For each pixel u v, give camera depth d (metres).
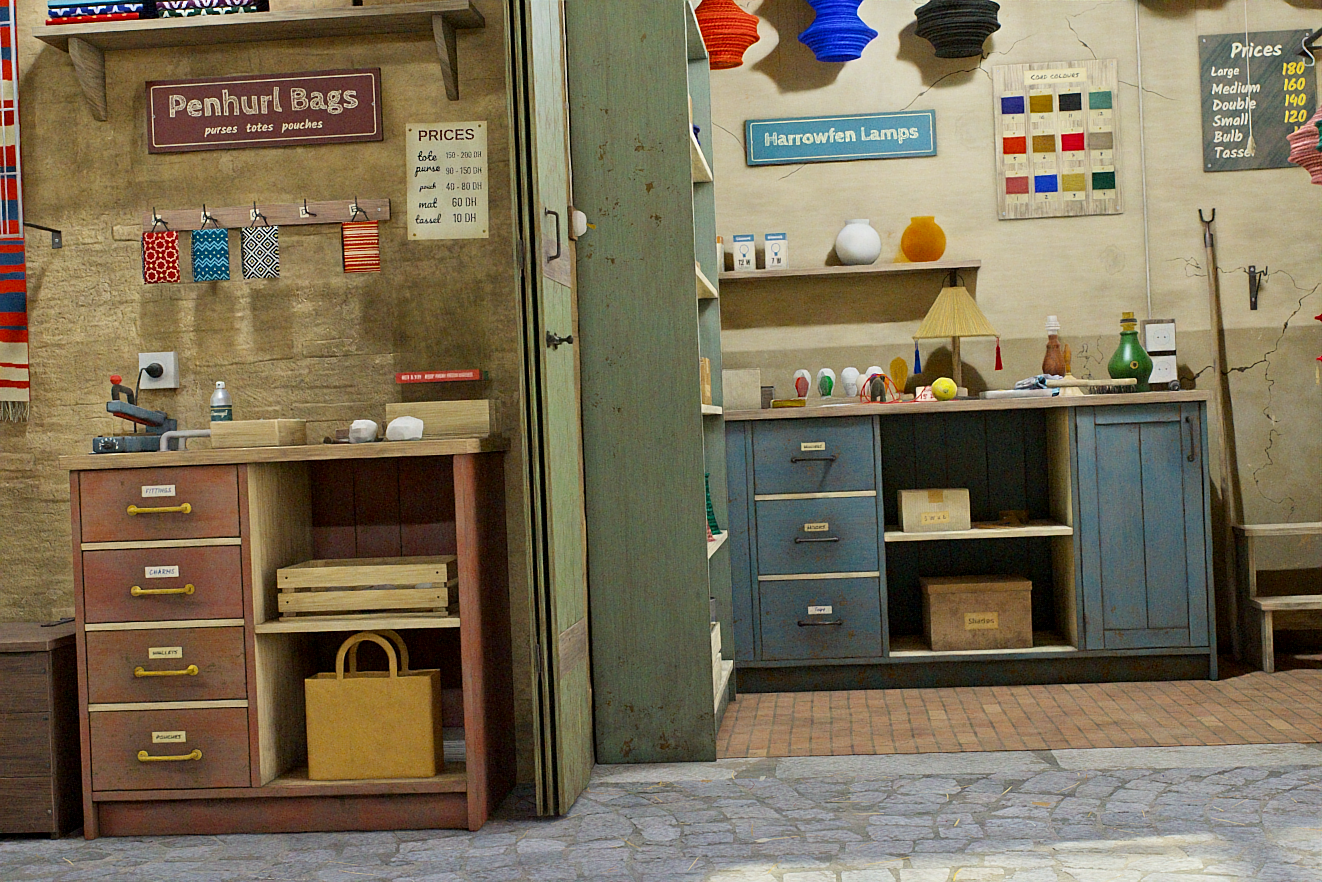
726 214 6.181
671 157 4.491
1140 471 5.484
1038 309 6.093
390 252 4.350
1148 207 6.060
